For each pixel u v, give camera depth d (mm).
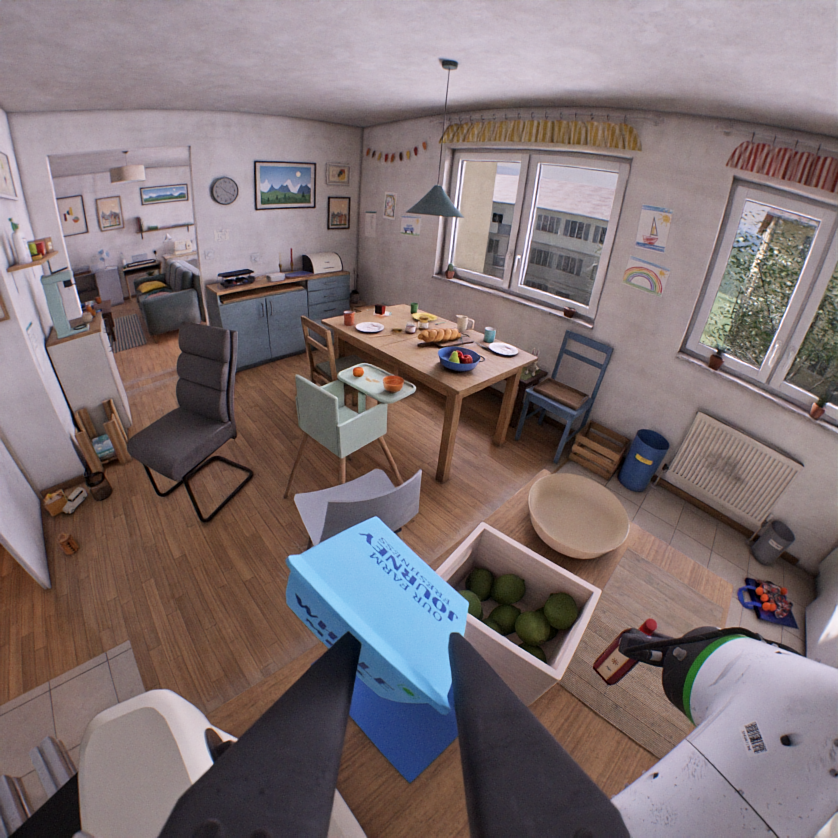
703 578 765
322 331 2160
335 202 3635
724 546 1959
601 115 1770
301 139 2994
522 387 2775
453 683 105
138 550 1599
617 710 512
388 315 2831
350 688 97
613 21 862
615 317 2352
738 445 1885
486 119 2403
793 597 1571
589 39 1032
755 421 1832
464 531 2023
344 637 118
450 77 1753
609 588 750
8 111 1279
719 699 196
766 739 138
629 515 2198
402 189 3323
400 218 3493
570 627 590
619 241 2125
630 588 748
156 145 2149
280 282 3232
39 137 1515
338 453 1664
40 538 1432
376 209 3692
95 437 2170
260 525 1897
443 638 147
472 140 2509
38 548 1343
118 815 147
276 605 1511
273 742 69
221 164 2619
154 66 1279
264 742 68
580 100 1768
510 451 2704
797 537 1748
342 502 1078
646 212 1915
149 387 3024
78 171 3841
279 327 3462
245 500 2036
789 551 1804
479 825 53
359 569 151
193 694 1091
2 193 1203
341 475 1719
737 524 2067
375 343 2303
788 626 1412
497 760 68
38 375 1486
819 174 1090
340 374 1945
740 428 1920
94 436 2161
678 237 1835
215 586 1532
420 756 452
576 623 571
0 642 974
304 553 134
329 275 3584
